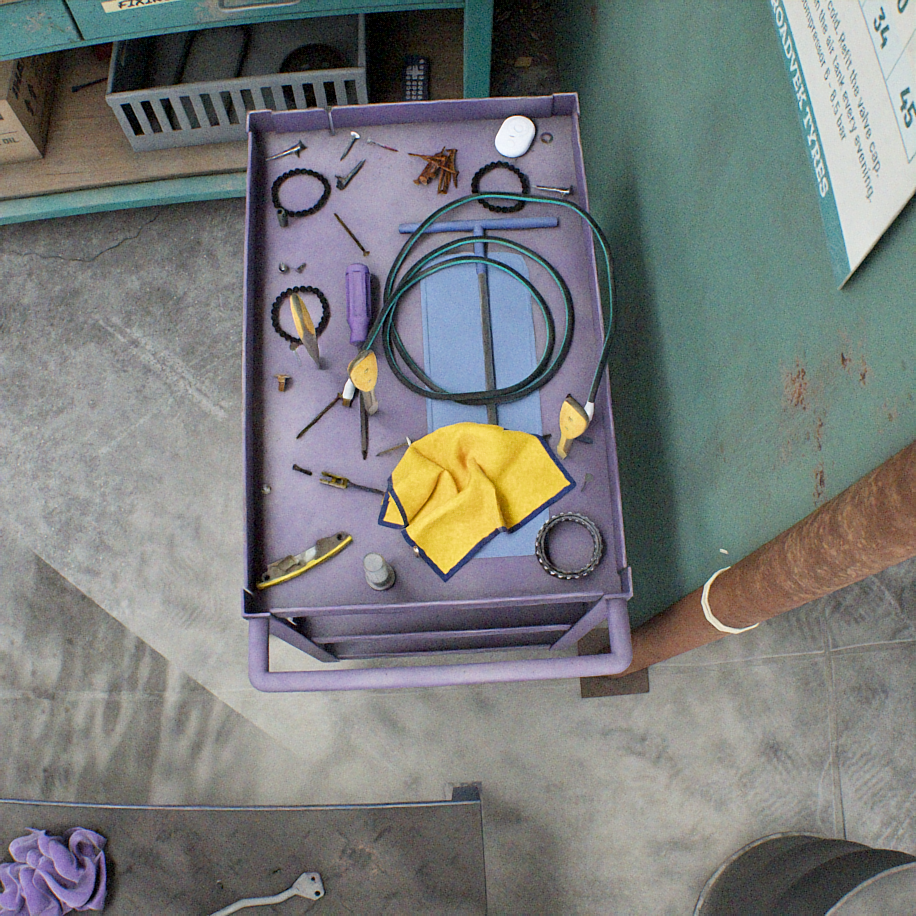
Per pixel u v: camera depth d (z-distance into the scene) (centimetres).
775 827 174.3
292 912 132.1
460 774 177.4
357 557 113.2
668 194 117.3
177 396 195.1
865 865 127.6
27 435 193.2
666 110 114.0
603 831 174.6
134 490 190.4
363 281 118.1
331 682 104.6
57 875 128.7
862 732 178.5
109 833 134.5
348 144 125.7
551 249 122.5
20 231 204.8
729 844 173.7
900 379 58.8
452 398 116.1
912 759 176.9
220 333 198.4
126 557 187.2
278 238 123.0
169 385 195.7
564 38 190.0
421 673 104.8
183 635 183.5
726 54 88.0
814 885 130.7
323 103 179.5
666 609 124.9
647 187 128.6
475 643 172.9
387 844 134.7
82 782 176.2
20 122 175.7
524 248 121.5
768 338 84.8
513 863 173.2
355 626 142.5
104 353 197.5
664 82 113.4
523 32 216.7
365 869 133.8
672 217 116.4
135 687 181.0
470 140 126.4
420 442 115.1
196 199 190.8
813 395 74.7
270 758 178.0
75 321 199.3
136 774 176.8
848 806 175.0
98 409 194.5
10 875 129.9
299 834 135.0
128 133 182.0
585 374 118.5
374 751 178.4
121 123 178.4
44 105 187.9
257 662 105.5
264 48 194.5
